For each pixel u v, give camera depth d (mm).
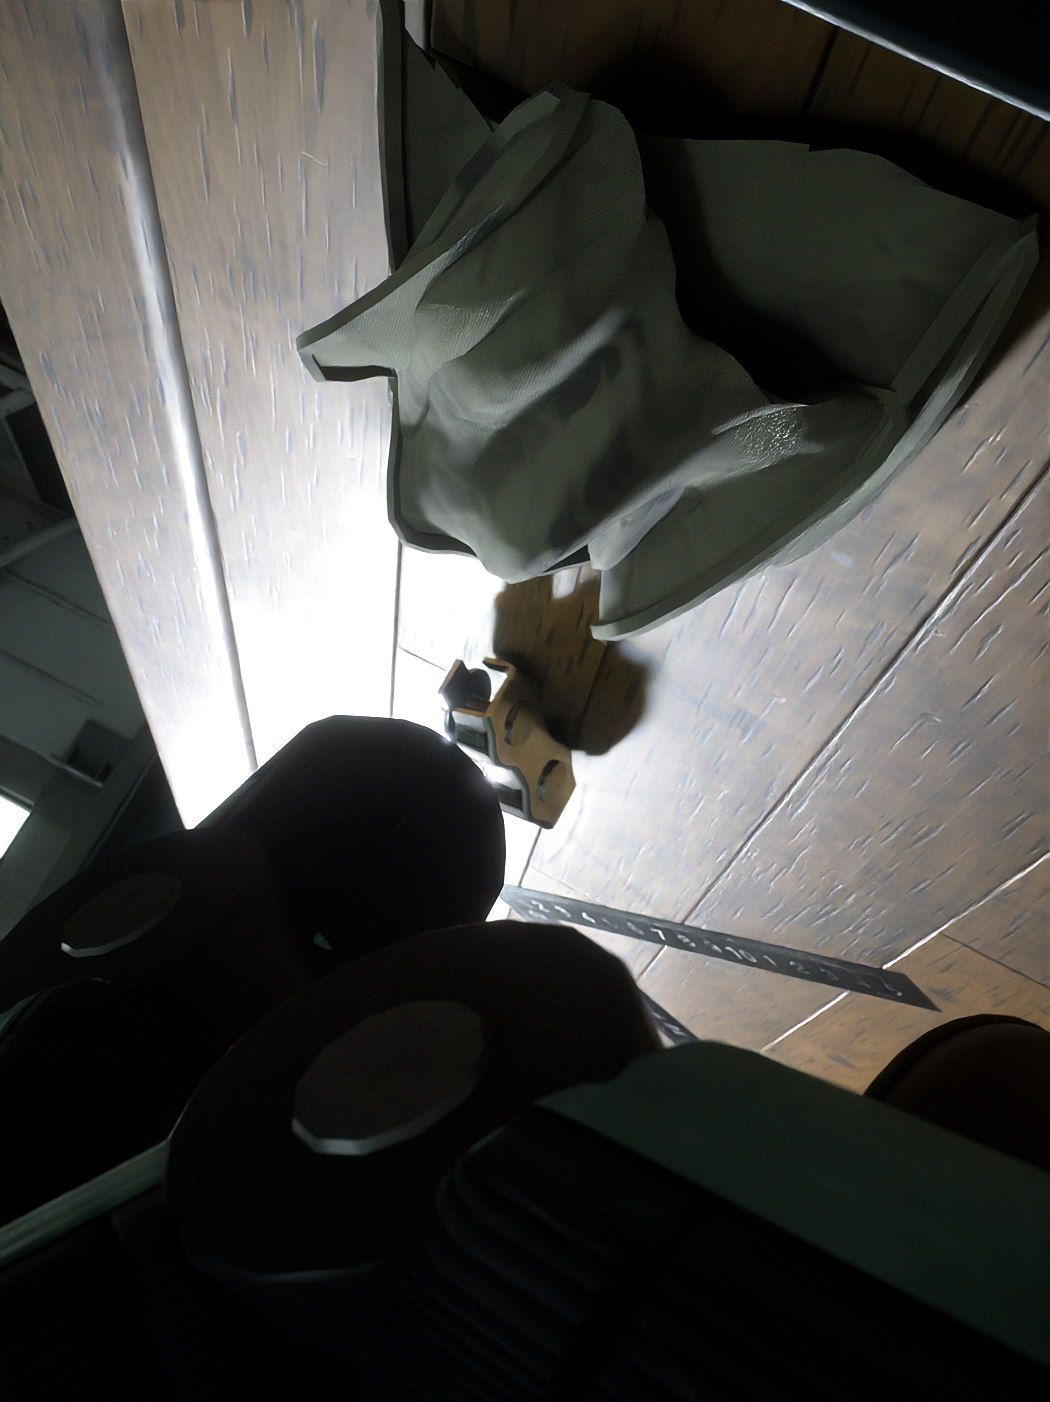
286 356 310
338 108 239
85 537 453
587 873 498
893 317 208
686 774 393
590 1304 63
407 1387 68
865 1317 57
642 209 198
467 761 159
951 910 389
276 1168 78
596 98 212
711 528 249
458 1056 79
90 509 430
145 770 2393
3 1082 122
